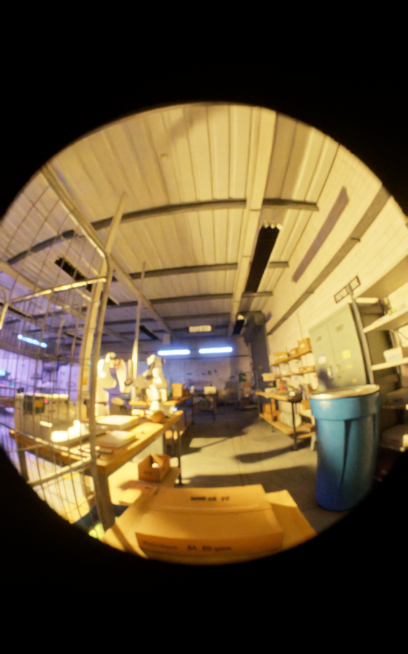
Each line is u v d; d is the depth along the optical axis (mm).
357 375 1379
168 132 1363
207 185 2119
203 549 204
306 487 1275
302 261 3147
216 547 205
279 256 3627
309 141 1319
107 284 580
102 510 355
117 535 230
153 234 2959
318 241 2493
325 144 1281
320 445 1120
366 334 1306
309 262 2895
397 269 902
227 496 370
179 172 1921
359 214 1462
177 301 5290
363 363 1309
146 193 2189
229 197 2341
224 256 3644
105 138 1254
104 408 1563
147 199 2279
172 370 9926
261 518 264
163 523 261
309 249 2820
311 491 1183
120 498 945
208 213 2600
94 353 502
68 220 1971
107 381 1655
